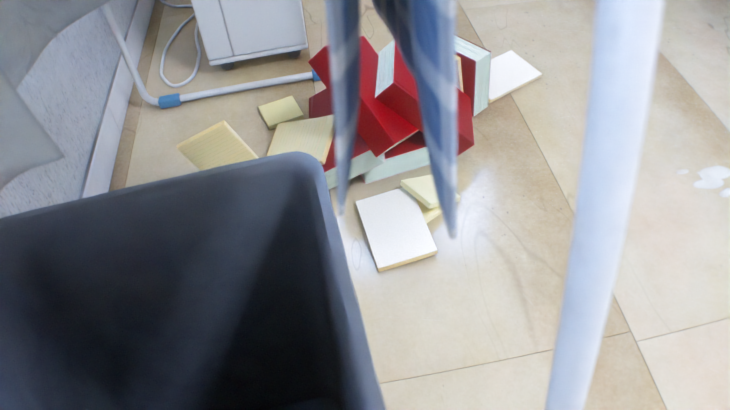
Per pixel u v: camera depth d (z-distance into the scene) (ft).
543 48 4.535
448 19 0.580
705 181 3.431
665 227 3.227
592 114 0.509
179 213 1.886
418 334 2.933
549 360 2.758
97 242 1.892
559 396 0.746
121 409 2.404
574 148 3.735
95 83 3.995
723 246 3.090
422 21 0.650
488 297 3.040
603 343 2.784
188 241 1.971
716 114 3.845
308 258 2.105
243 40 4.452
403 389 2.736
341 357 1.834
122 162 4.059
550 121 3.934
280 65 4.684
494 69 4.287
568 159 3.672
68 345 2.103
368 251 3.323
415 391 2.724
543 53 4.488
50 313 2.007
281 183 1.890
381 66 3.521
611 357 2.728
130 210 1.840
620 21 0.439
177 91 4.587
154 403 2.537
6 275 1.809
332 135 3.615
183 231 1.938
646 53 0.451
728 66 4.213
